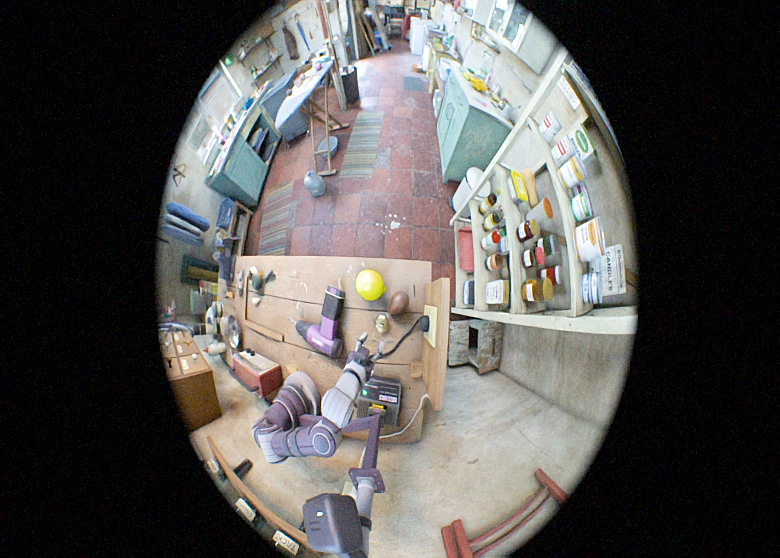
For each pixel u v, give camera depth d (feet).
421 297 1.585
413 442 1.382
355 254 4.568
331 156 4.933
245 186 3.479
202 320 1.670
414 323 1.554
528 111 0.894
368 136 5.114
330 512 0.170
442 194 4.865
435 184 4.902
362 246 4.592
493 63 1.770
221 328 1.288
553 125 0.644
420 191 4.849
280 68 3.160
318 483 0.651
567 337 1.144
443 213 4.783
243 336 1.436
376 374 1.483
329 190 4.801
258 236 4.570
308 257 1.604
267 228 4.602
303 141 5.139
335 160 4.966
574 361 0.885
